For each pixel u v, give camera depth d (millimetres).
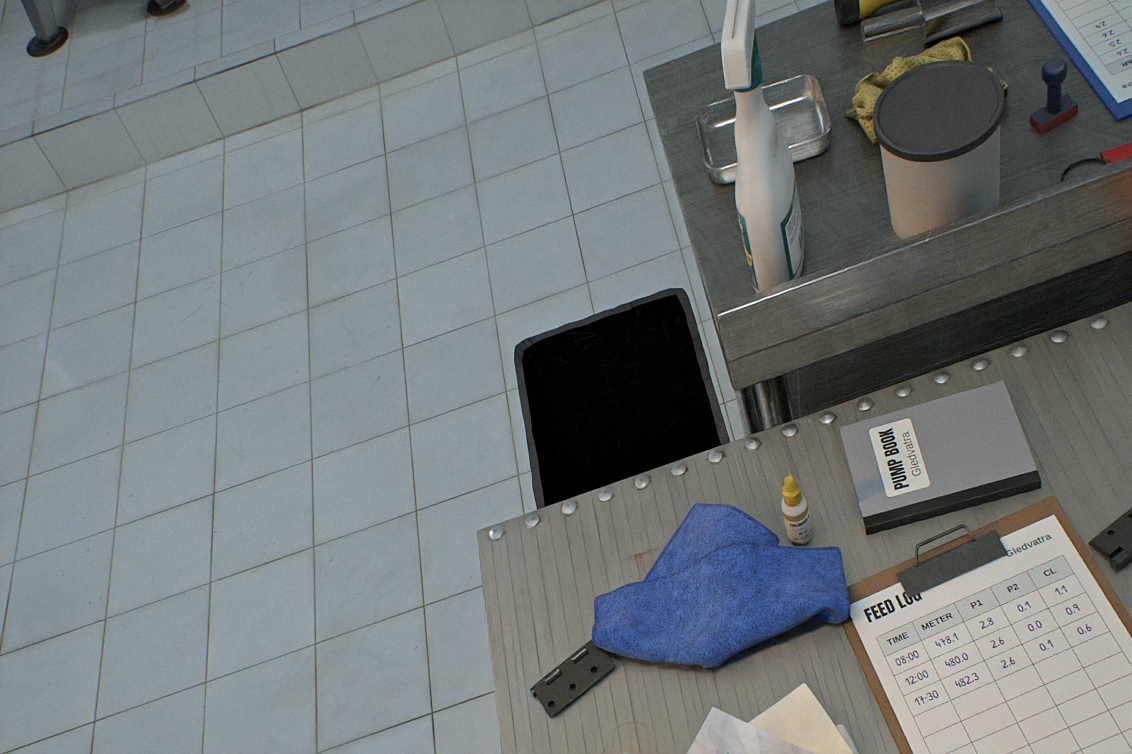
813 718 1217
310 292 3050
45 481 2893
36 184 3486
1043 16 1591
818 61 1656
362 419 2772
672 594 1328
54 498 2856
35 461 2938
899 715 1201
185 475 2802
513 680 1330
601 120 3154
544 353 1779
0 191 3483
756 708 1244
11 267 3373
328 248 3127
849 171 1529
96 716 2490
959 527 1282
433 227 3079
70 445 2942
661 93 1698
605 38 3338
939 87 1383
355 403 2805
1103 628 1203
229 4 3550
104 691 2520
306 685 2412
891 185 1400
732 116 1624
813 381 1546
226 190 3354
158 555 2688
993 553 1272
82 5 3719
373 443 2724
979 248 1368
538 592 1384
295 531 2636
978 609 1243
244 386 2919
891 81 1558
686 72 1710
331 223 3178
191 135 3470
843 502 1355
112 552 2725
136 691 2501
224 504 2726
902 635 1247
